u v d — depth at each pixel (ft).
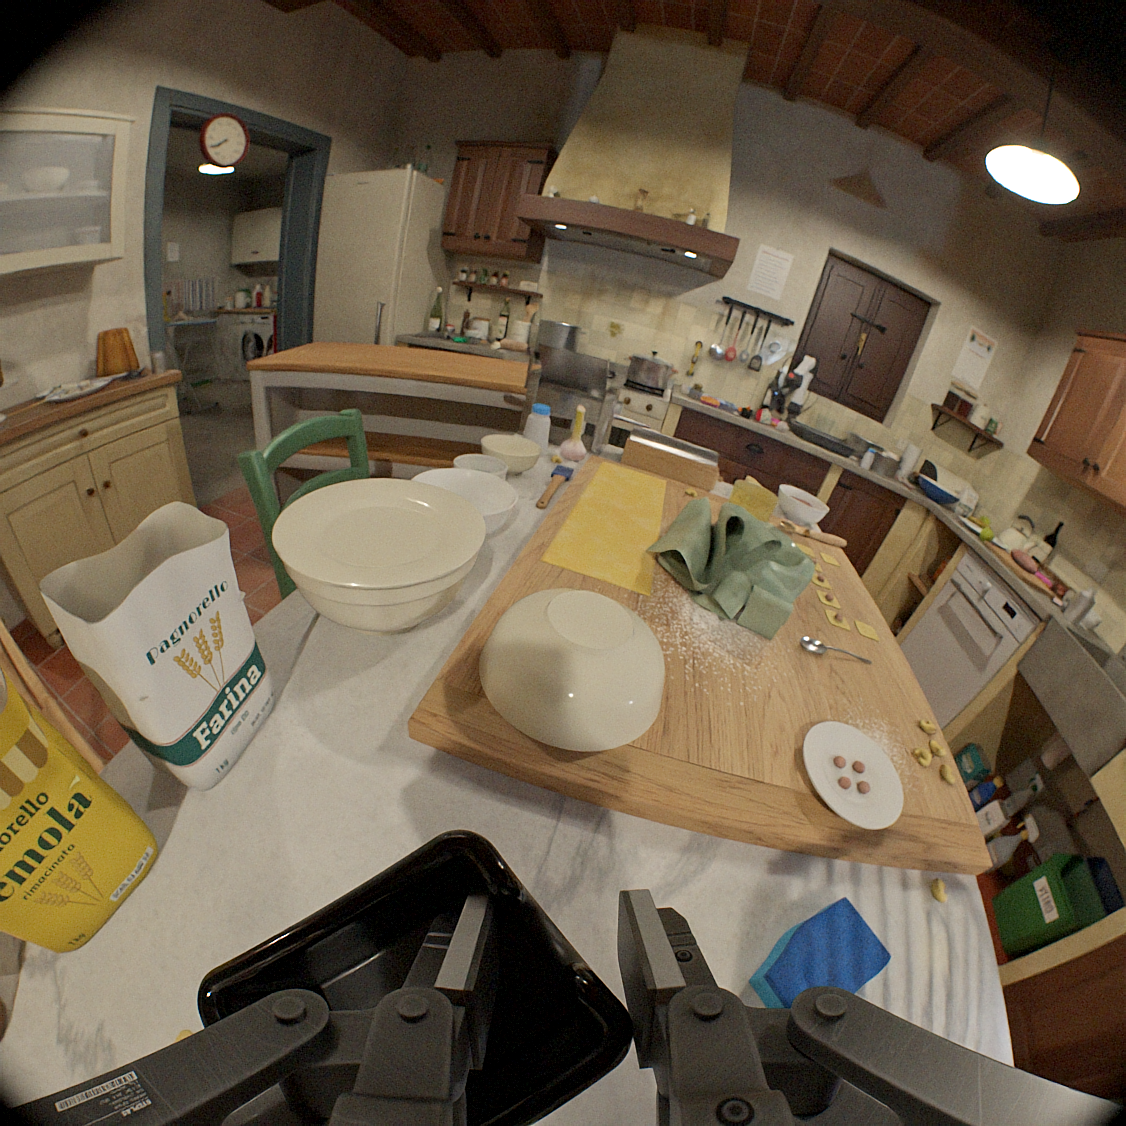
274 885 0.670
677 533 1.861
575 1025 0.250
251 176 9.663
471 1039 0.168
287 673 1.105
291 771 0.886
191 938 0.517
